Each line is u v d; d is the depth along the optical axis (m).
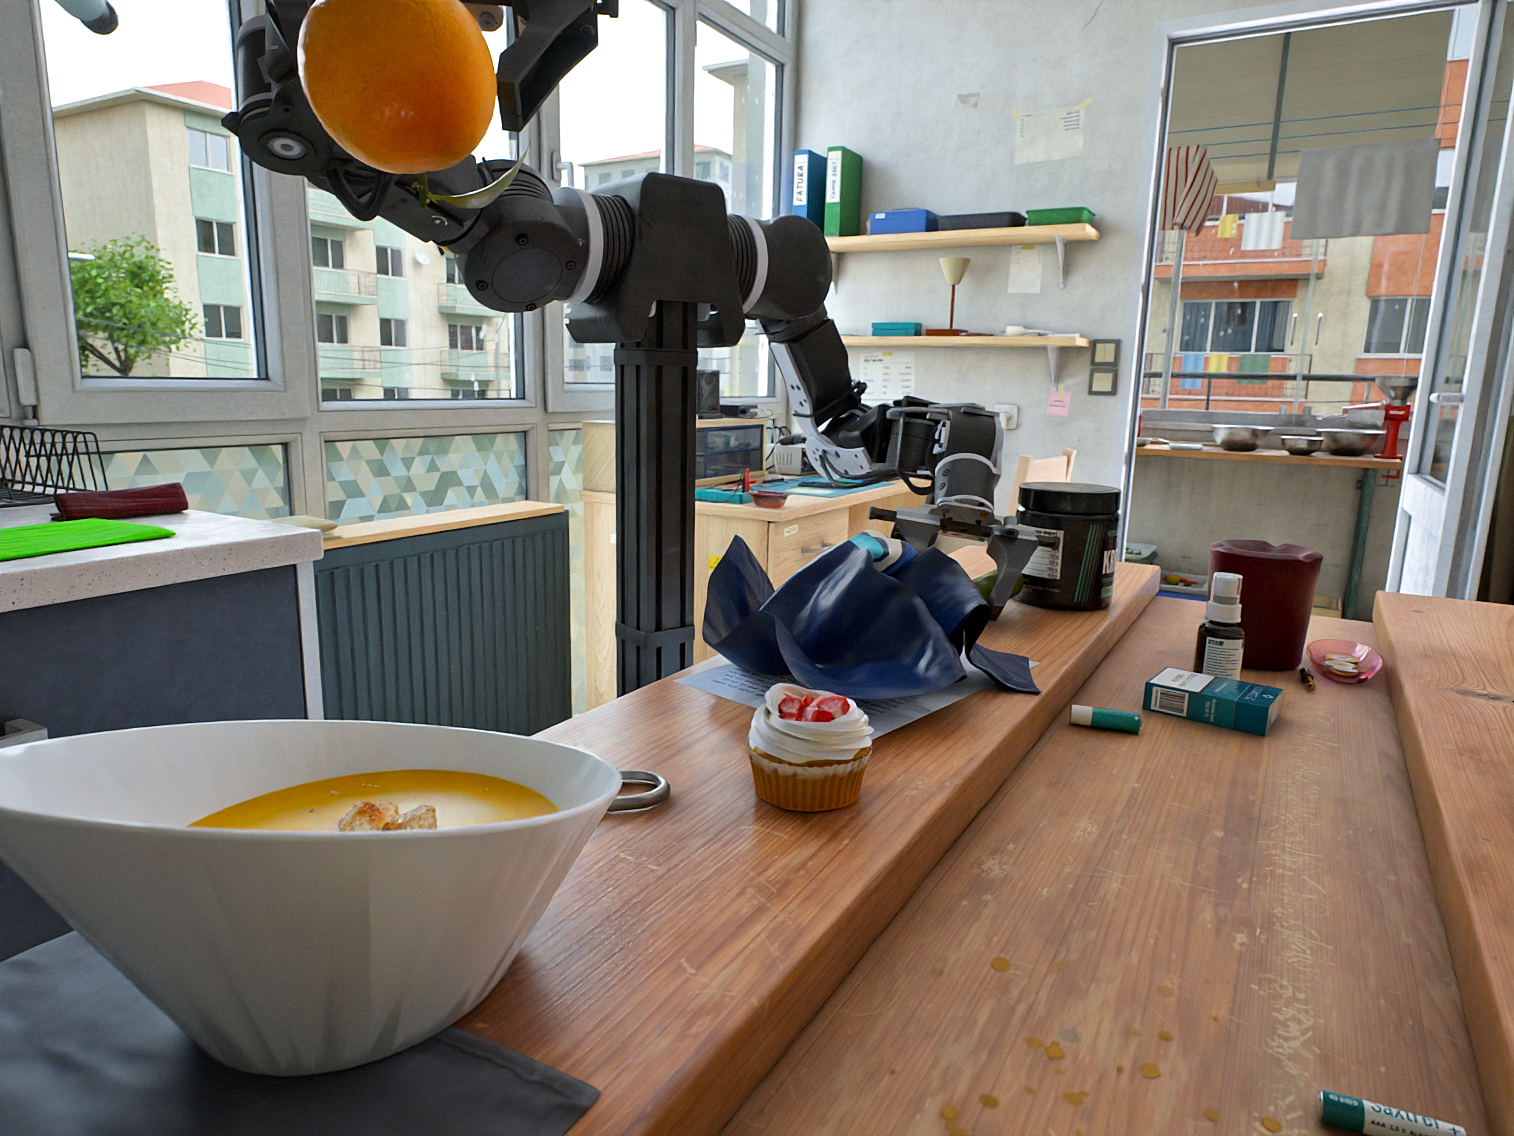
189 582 0.838
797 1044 0.363
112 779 0.335
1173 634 0.982
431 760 0.413
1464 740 0.602
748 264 0.953
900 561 0.715
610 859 0.428
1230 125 4.082
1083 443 3.044
